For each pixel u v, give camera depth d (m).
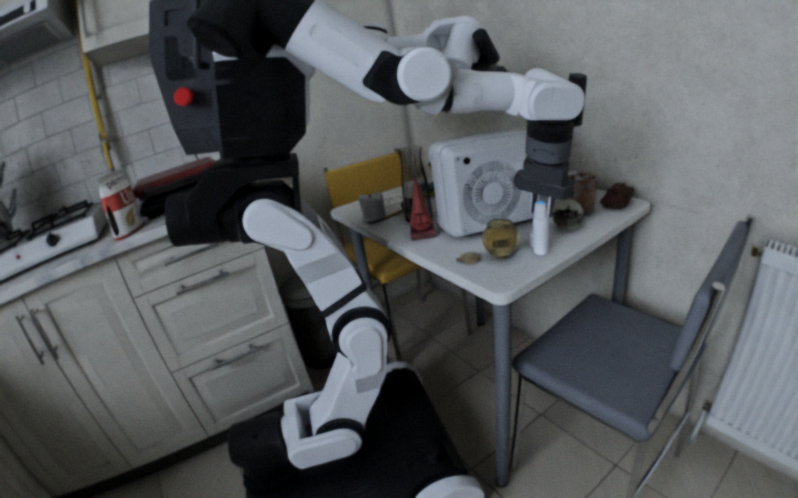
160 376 1.103
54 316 0.878
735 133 0.737
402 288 2.201
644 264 1.103
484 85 0.585
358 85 0.545
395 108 1.868
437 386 1.530
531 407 1.342
